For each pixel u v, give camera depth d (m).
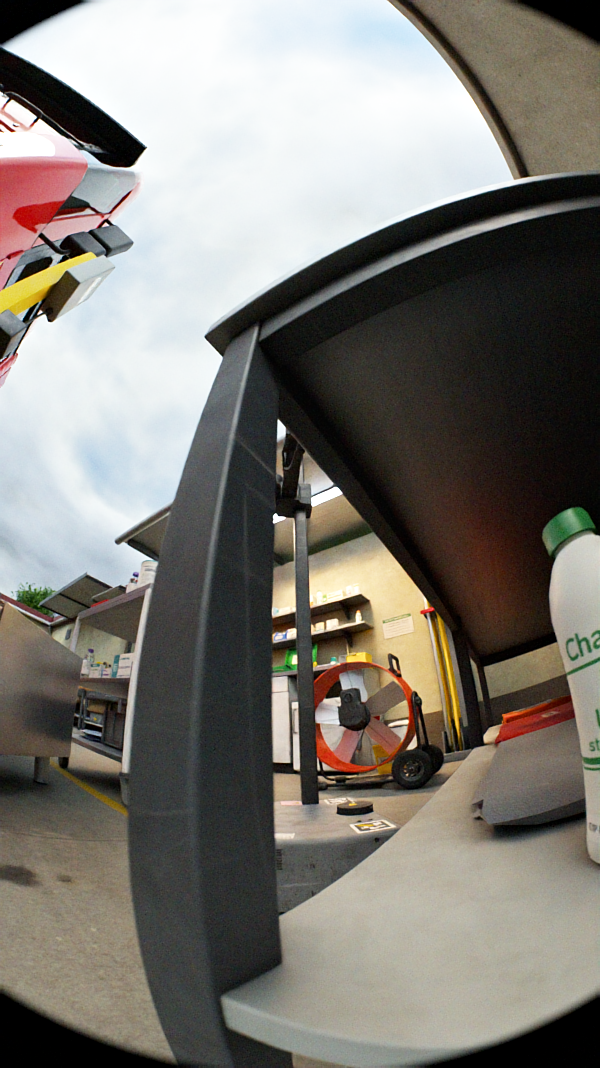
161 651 0.106
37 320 1.672
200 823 0.063
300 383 0.345
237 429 0.168
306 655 0.765
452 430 0.398
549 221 0.136
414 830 0.193
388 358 0.320
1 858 0.145
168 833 0.062
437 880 0.095
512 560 0.699
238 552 0.132
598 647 0.101
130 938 0.109
